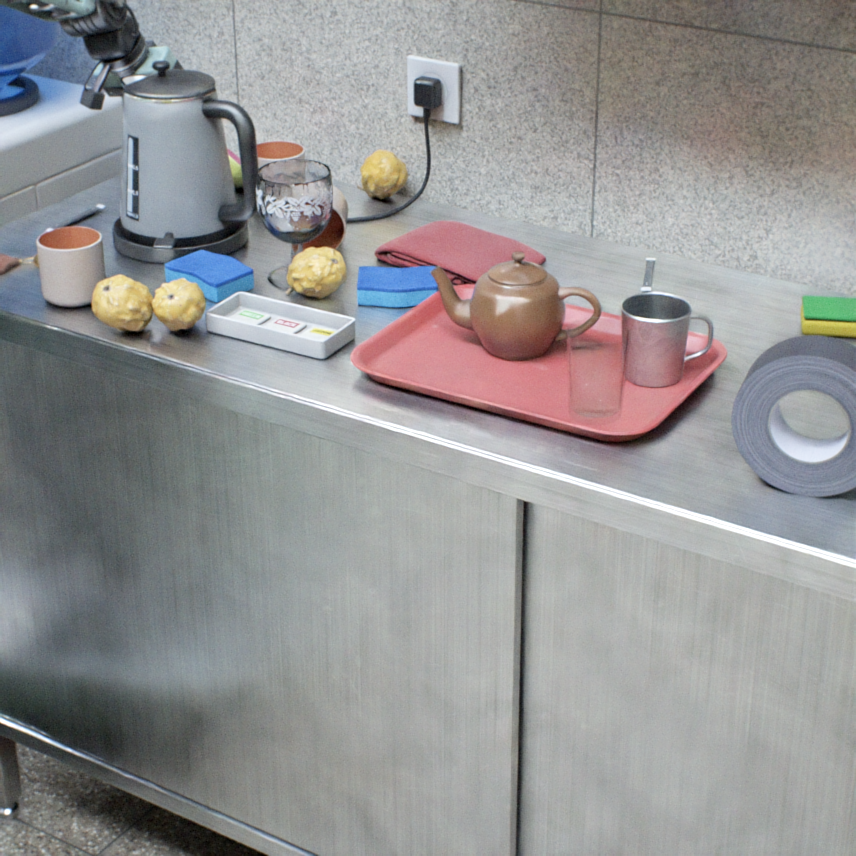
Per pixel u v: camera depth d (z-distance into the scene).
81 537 2.418
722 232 2.376
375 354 2.126
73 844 2.741
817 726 1.910
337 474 2.114
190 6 2.712
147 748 2.524
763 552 1.788
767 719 1.942
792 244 2.328
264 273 2.364
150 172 2.357
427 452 1.976
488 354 2.136
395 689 2.205
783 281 2.331
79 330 2.211
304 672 2.283
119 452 2.308
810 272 2.330
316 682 2.278
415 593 2.122
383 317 2.239
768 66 2.249
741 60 2.265
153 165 2.352
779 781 1.966
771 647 1.901
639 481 1.874
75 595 2.475
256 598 2.277
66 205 2.587
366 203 2.586
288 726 2.341
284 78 2.669
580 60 2.389
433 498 2.047
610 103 2.390
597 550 1.977
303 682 2.291
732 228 2.366
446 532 2.057
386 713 2.230
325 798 2.358
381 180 2.556
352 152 2.655
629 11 2.322
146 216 2.382
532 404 2.021
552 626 2.056
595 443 1.947
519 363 2.114
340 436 2.037
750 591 1.887
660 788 2.064
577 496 1.887
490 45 2.455
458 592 2.084
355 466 2.093
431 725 2.195
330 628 2.225
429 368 2.103
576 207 2.483
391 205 2.579
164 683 2.445
